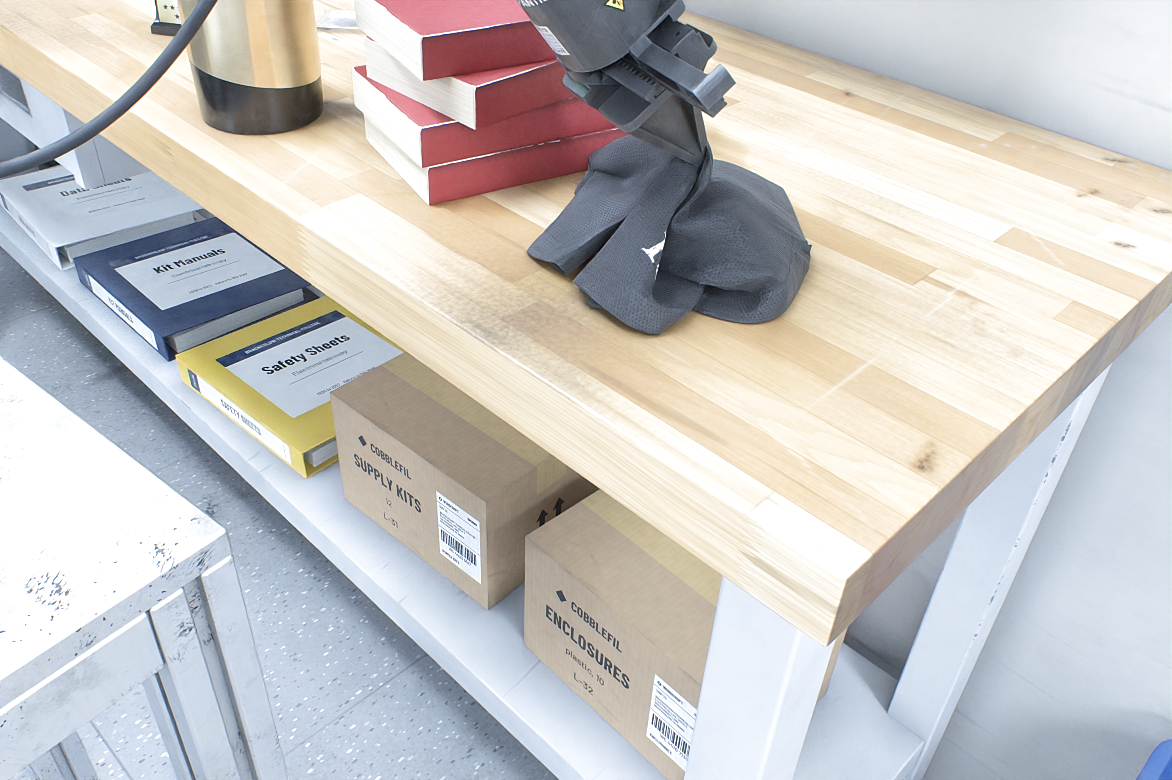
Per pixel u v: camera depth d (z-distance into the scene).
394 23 0.594
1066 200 0.667
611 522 1.013
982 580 0.884
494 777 1.297
